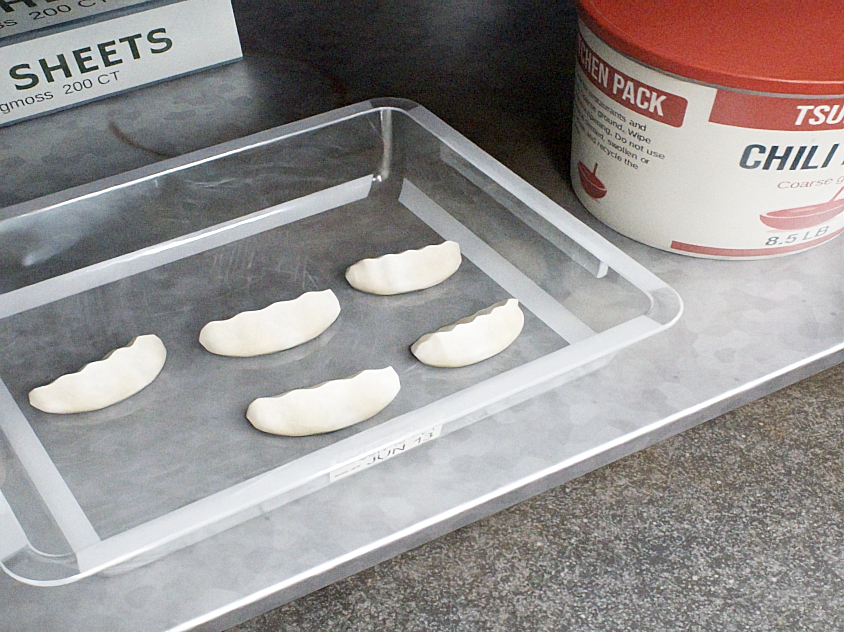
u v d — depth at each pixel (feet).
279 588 1.472
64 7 2.248
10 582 1.479
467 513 1.577
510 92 2.396
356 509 1.564
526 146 2.241
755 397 1.788
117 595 1.462
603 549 2.178
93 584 1.475
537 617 2.066
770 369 1.764
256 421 1.638
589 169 1.967
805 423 2.420
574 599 2.094
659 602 2.088
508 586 2.116
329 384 1.624
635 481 2.304
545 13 2.664
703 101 1.612
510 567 2.148
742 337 1.819
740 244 1.911
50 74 2.263
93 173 2.183
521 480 1.601
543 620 2.061
